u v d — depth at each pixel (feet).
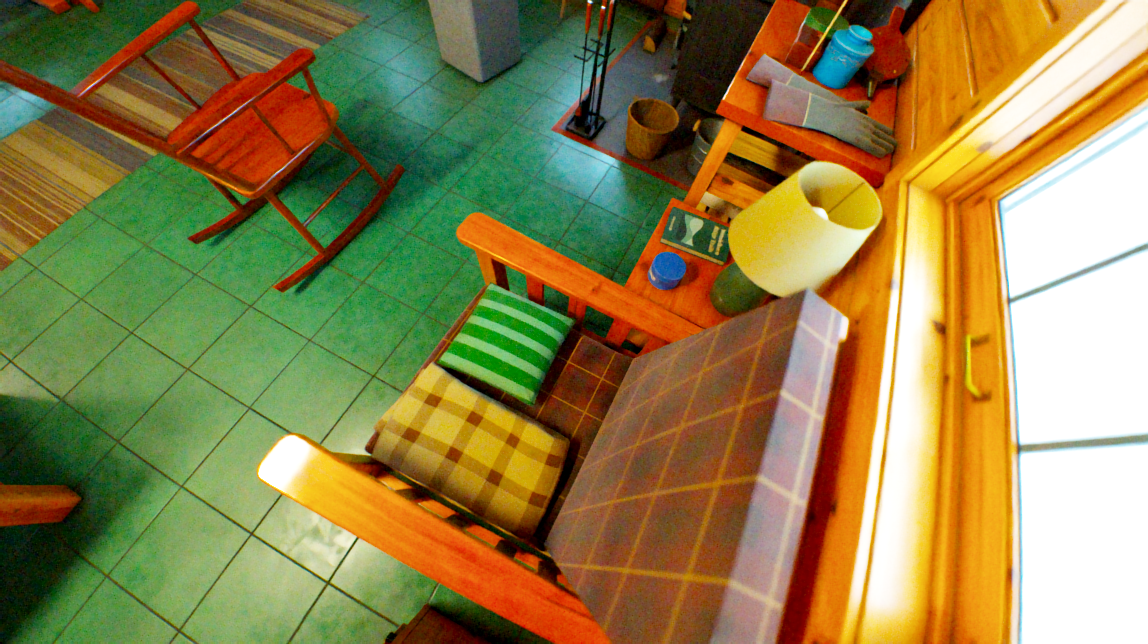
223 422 3.900
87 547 3.268
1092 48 1.381
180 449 3.735
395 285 4.831
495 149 6.054
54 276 4.274
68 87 5.548
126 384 3.909
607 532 1.844
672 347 2.560
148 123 5.405
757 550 1.138
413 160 5.742
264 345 4.296
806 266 2.085
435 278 4.947
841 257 2.025
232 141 3.754
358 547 3.612
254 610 3.284
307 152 3.855
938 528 1.349
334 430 4.024
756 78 2.668
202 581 3.312
